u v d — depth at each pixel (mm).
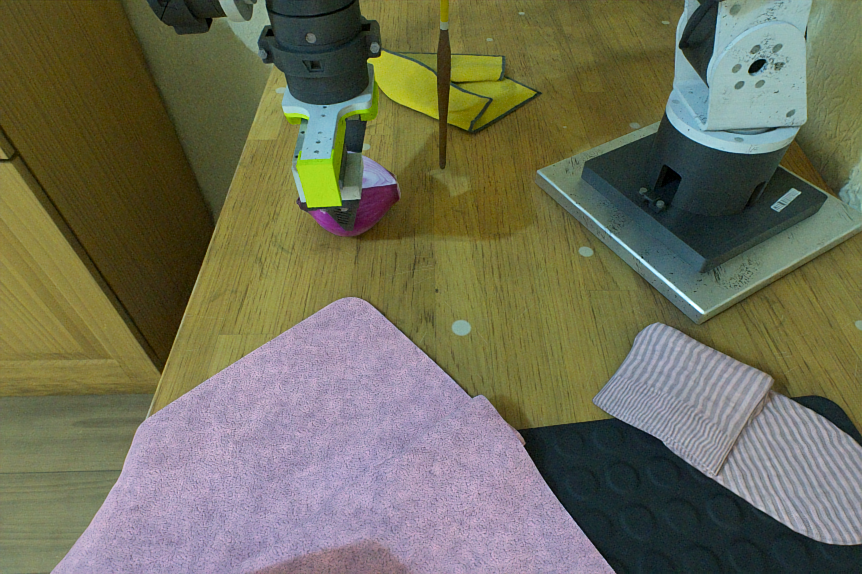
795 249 446
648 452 347
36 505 1123
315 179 335
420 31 733
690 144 420
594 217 472
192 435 356
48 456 1189
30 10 808
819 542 314
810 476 334
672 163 441
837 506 323
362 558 301
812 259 461
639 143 516
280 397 374
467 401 372
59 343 1091
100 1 977
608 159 500
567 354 399
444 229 485
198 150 1311
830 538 311
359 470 337
